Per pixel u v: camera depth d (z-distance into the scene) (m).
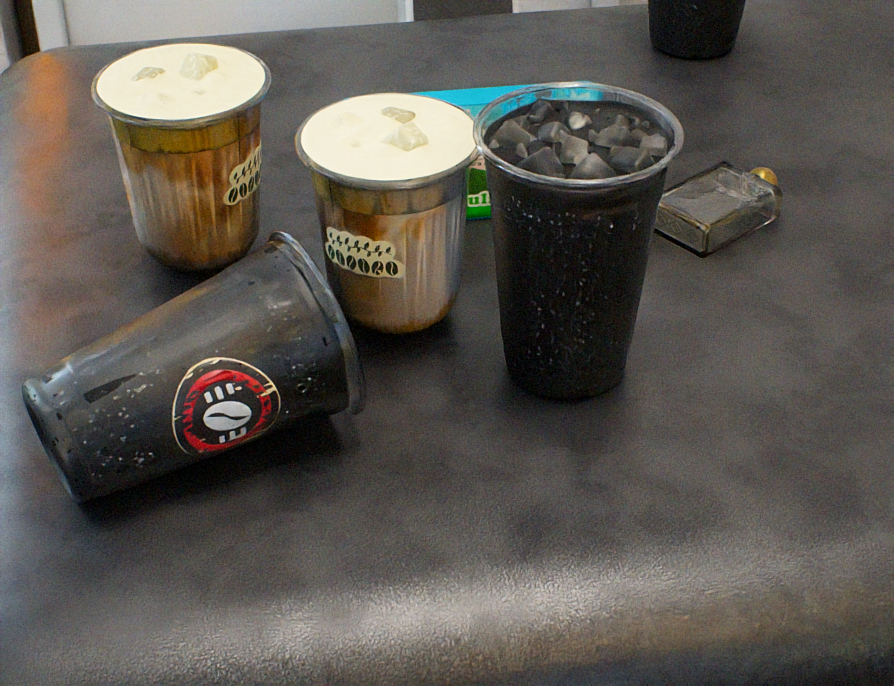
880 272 0.861
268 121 1.005
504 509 0.706
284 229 0.897
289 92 1.038
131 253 0.876
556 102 0.743
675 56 1.081
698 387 0.775
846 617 0.677
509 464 0.729
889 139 0.985
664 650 0.664
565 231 0.691
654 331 0.815
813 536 0.696
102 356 0.682
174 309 0.698
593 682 0.658
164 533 0.691
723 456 0.734
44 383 0.677
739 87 1.041
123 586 0.667
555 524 0.699
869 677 0.681
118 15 1.962
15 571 0.676
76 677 0.637
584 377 0.753
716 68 1.065
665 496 0.713
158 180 0.801
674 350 0.801
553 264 0.706
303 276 0.699
